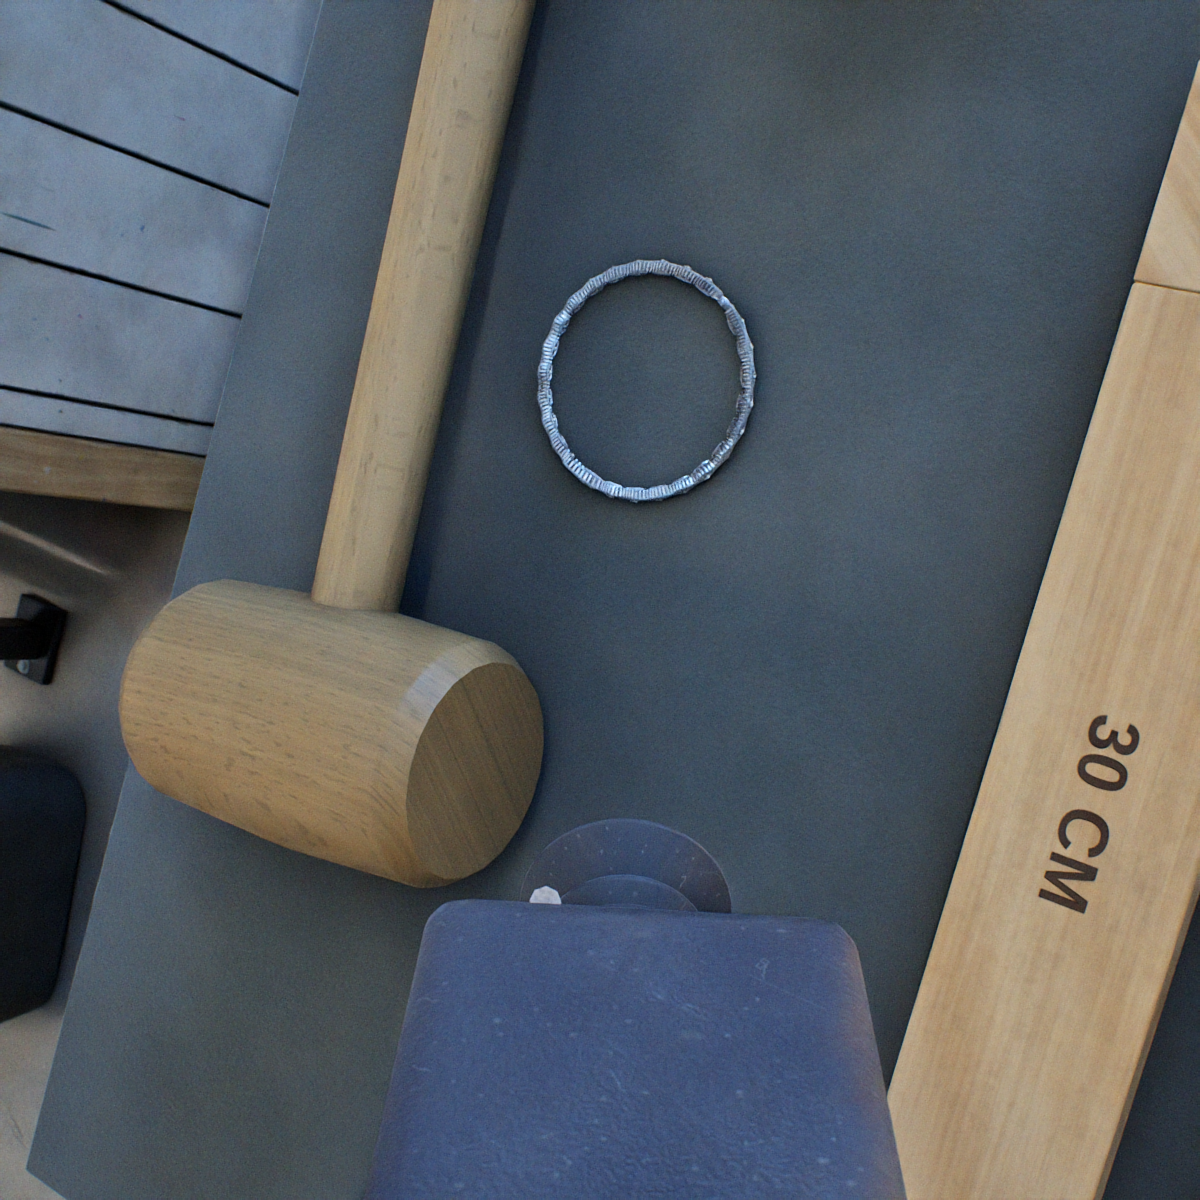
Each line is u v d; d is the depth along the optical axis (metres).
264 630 0.362
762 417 0.359
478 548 0.397
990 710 0.331
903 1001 0.338
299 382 0.429
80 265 1.425
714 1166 0.087
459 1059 0.094
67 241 1.405
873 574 0.345
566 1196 0.085
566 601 0.384
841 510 0.349
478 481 0.398
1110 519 0.302
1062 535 0.307
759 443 0.359
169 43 1.435
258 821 0.359
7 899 1.627
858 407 0.348
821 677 0.350
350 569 0.368
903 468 0.342
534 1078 0.093
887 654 0.342
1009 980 0.309
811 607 0.352
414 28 0.414
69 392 1.459
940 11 0.342
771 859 0.354
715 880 0.174
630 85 0.380
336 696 0.342
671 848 0.172
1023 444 0.329
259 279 0.437
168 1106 0.443
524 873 0.387
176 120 1.469
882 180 0.347
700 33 0.371
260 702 0.350
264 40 1.533
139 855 0.452
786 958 0.105
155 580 1.684
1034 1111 0.305
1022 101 0.332
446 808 0.345
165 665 0.369
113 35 1.380
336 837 0.345
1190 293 0.297
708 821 0.362
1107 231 0.322
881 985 0.340
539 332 0.390
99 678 1.720
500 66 0.372
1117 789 0.300
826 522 0.351
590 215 0.384
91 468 1.501
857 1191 0.086
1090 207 0.324
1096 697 0.302
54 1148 0.465
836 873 0.346
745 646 0.359
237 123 1.535
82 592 1.739
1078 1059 0.302
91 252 1.431
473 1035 0.096
